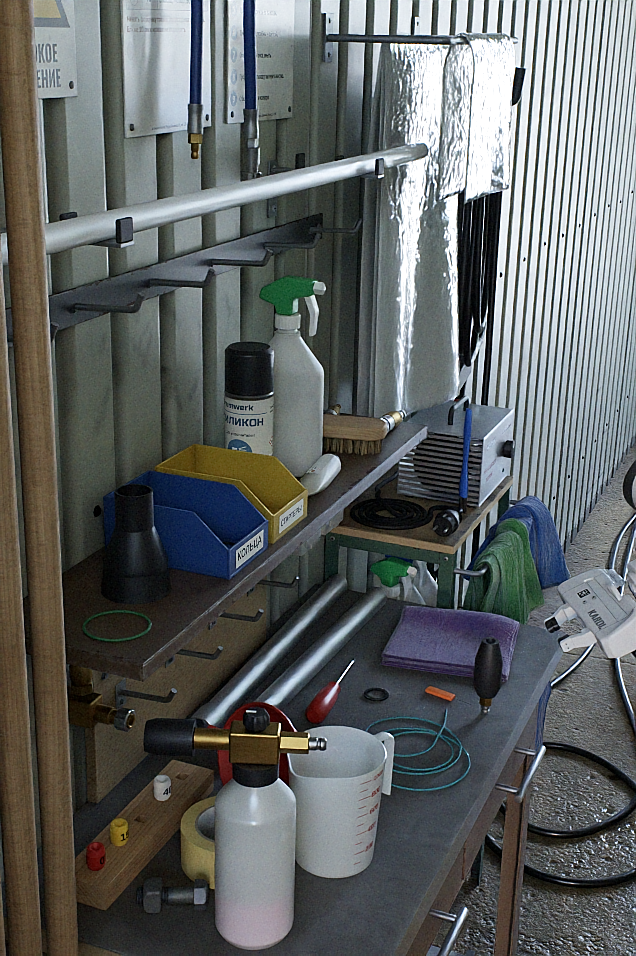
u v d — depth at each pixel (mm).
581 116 3719
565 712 3536
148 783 1647
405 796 1633
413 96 2038
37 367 931
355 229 1941
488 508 2357
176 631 1326
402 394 2191
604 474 5185
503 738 1772
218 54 1633
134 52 1442
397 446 1931
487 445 2309
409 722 1806
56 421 1416
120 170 1463
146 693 1594
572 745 3338
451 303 2349
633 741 3401
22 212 892
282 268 1925
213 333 1743
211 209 1356
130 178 1482
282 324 1734
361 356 2096
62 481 1468
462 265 2479
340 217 2109
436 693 1876
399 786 1648
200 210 1331
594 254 4247
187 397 1697
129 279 1498
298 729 1781
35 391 936
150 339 1582
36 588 990
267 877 1322
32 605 998
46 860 1077
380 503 2316
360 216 2210
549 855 2922
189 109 1526
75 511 1489
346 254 2154
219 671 1883
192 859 1452
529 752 1931
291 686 1834
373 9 2102
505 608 2280
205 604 1389
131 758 1665
